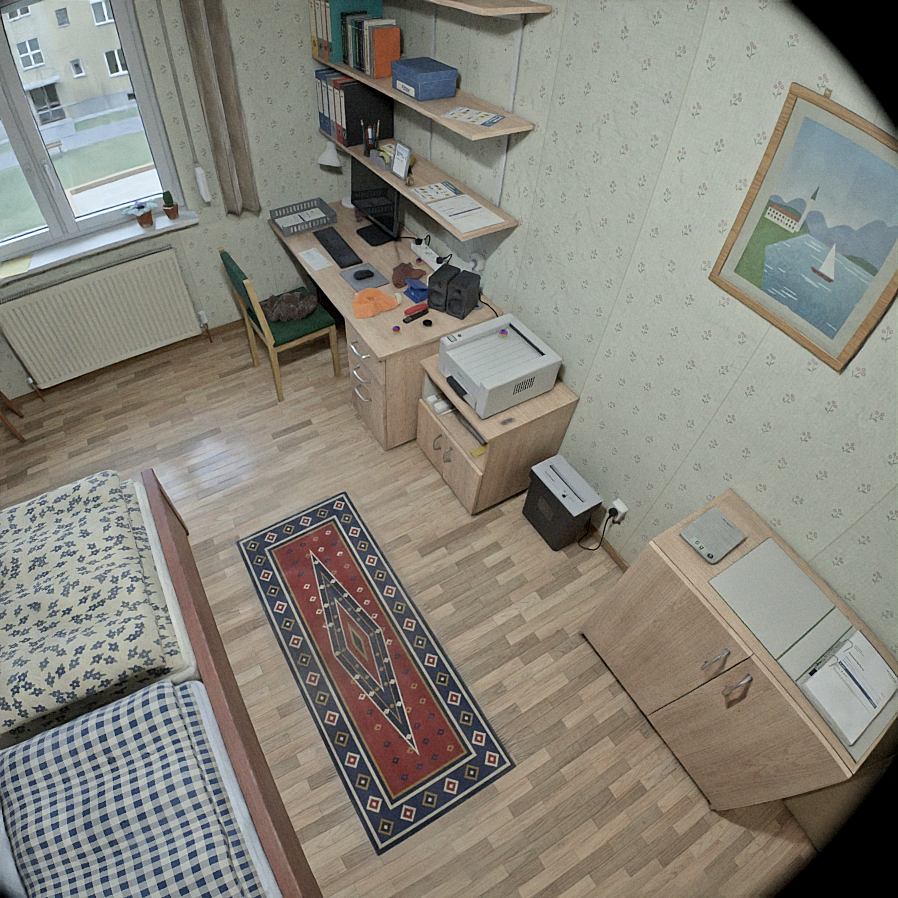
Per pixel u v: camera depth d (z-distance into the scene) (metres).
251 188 2.879
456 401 2.256
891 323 1.073
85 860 1.170
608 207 1.731
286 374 3.337
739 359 1.508
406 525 2.614
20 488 2.775
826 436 1.335
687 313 1.617
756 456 1.574
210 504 2.706
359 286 2.675
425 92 1.992
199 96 2.450
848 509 1.339
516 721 2.026
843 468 1.317
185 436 3.009
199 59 2.346
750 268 1.349
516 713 2.046
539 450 2.444
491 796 1.853
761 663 1.330
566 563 2.471
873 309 1.087
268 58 2.556
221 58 2.363
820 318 1.223
